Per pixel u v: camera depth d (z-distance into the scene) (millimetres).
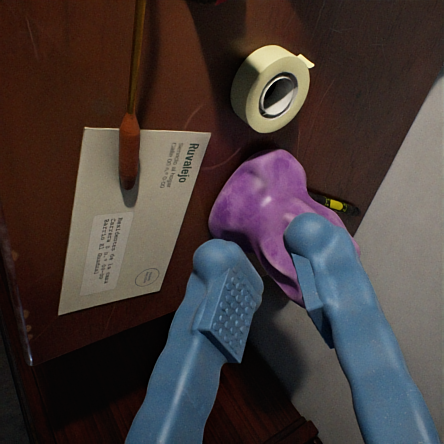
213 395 144
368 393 103
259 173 317
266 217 311
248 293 167
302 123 342
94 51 210
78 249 286
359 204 503
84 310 334
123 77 228
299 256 144
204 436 689
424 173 471
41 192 244
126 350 779
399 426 95
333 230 144
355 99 363
